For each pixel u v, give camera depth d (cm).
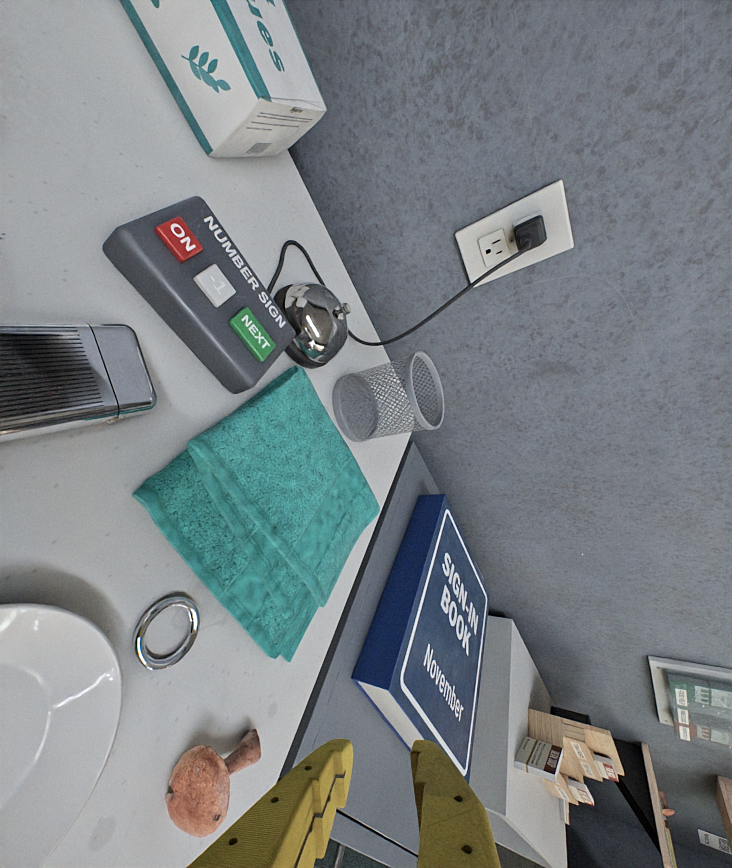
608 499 56.7
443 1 30.4
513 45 30.5
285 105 27.3
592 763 82.9
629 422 47.5
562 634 87.4
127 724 17.9
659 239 34.9
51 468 17.1
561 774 83.7
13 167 17.9
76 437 18.2
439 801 6.5
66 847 15.4
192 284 21.9
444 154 36.9
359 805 35.9
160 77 26.2
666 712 90.2
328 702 34.8
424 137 36.6
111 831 16.7
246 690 23.6
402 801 41.8
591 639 84.0
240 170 31.7
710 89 28.1
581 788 81.0
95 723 15.4
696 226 33.3
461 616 53.7
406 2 31.2
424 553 48.2
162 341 22.9
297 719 26.6
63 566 16.9
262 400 26.6
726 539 53.3
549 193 35.3
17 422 14.6
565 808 95.2
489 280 42.4
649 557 61.2
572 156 33.5
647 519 56.4
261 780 23.4
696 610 65.1
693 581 61.0
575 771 83.8
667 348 40.5
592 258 37.8
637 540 59.8
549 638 91.0
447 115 34.9
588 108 31.2
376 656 38.8
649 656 79.2
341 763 8.2
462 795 6.6
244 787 22.4
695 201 32.3
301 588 27.6
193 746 20.3
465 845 5.6
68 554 17.1
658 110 29.8
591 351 43.7
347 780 8.3
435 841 5.7
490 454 59.9
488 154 35.6
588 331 42.4
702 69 27.7
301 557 27.7
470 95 33.4
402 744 43.8
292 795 7.0
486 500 67.4
